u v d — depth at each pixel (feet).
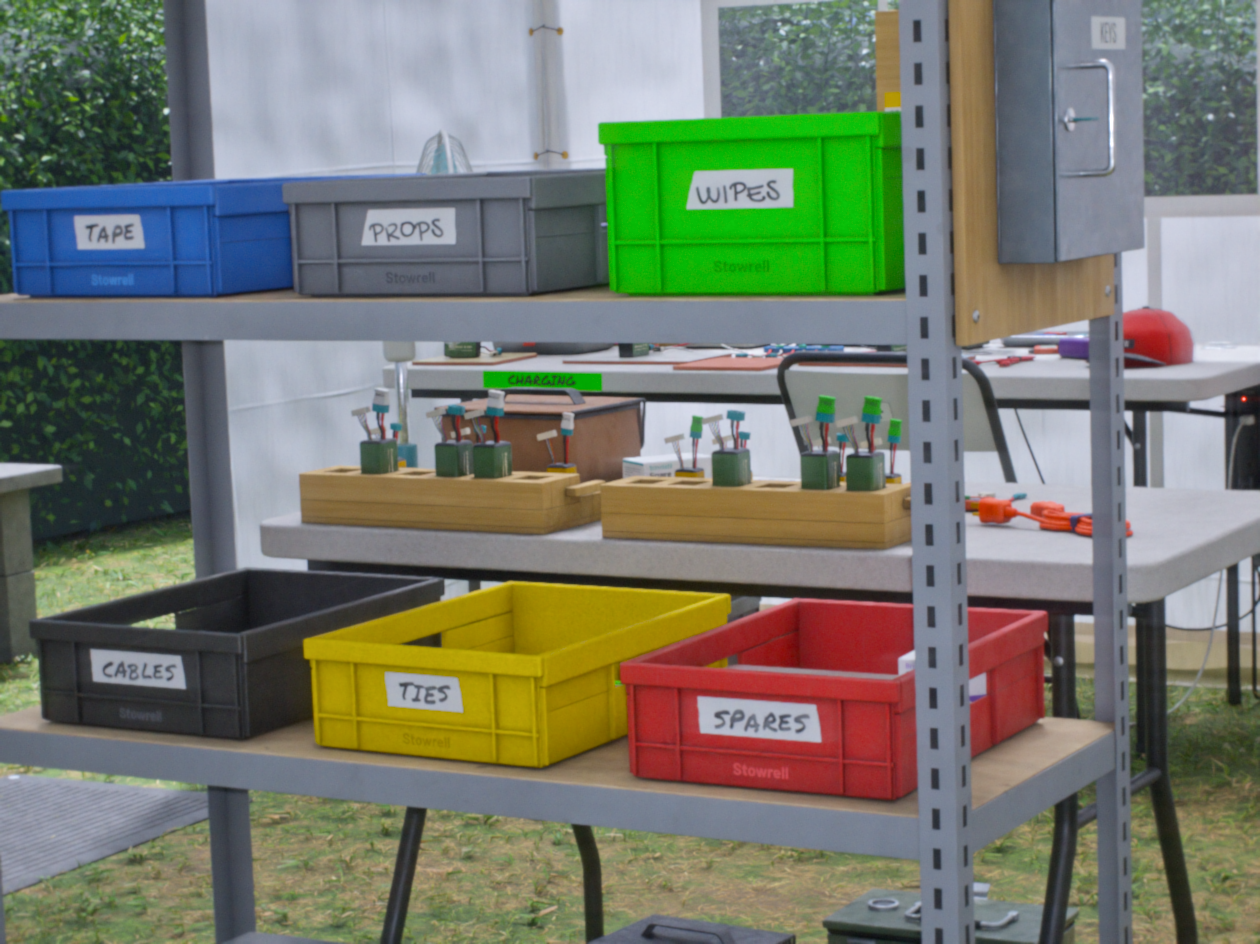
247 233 10.044
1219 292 19.566
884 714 8.821
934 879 8.657
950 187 8.419
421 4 20.580
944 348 8.421
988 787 9.008
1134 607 11.612
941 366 8.433
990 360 18.357
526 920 14.617
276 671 10.254
